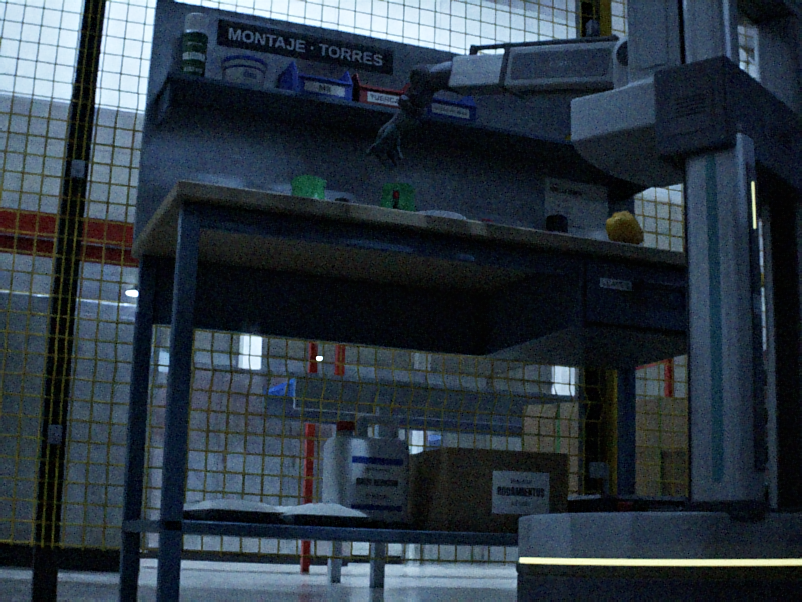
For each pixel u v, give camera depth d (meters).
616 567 1.921
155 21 2.998
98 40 3.008
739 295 1.966
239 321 2.927
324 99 2.946
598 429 3.352
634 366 3.267
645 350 3.008
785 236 2.293
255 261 2.896
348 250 2.765
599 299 2.729
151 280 2.851
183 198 2.386
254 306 2.949
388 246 2.559
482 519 2.743
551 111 3.406
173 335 2.344
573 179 3.392
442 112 3.072
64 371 2.807
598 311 2.722
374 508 2.801
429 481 2.831
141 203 2.901
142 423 2.781
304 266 2.932
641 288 2.747
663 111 2.099
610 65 2.421
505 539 2.534
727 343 1.963
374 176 3.154
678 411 4.833
